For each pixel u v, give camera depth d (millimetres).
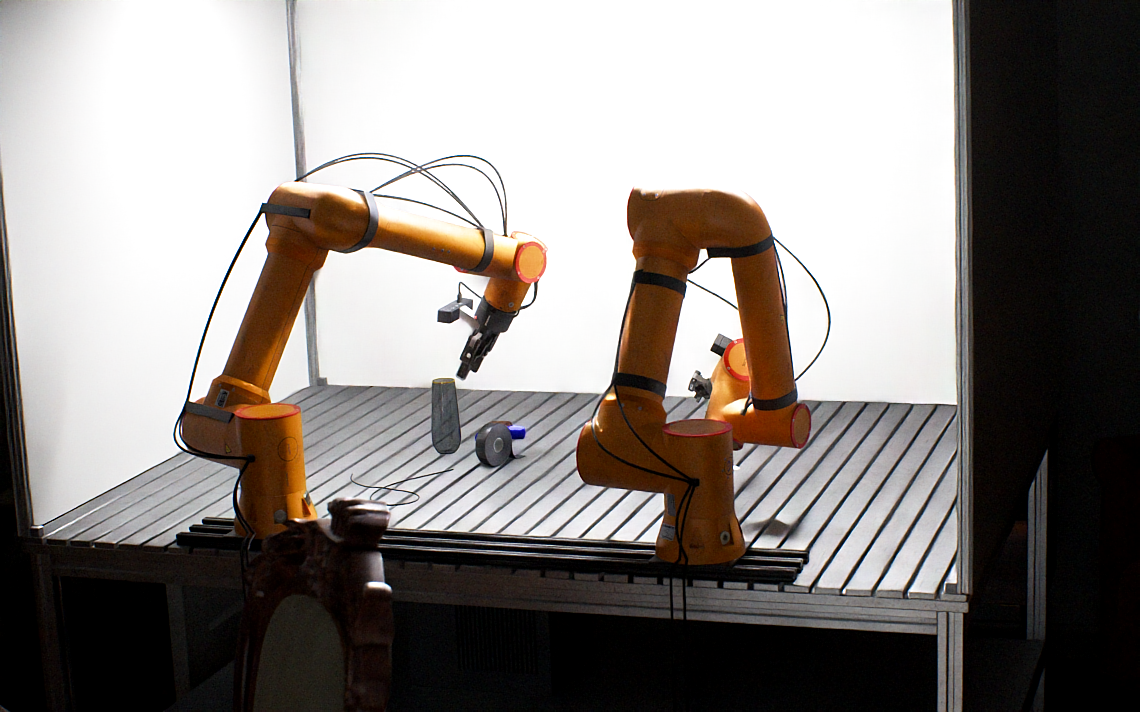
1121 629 4618
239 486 4301
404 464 4436
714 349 4136
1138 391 5093
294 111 5049
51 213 4077
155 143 4448
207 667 5054
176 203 4541
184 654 4965
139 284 4403
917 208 4661
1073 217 5056
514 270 4162
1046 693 4769
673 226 3725
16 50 3942
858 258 4724
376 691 2632
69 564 4004
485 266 4123
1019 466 4001
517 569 3697
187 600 4957
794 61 4680
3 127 3911
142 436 4431
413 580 3773
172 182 4522
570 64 4838
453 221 5002
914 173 4648
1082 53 4972
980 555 3526
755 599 3572
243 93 4815
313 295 5145
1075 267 5078
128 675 5423
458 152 4964
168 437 4535
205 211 4664
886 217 4686
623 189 4859
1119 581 4603
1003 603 4965
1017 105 3853
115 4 4274
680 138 4794
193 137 4602
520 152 4917
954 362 4704
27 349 4011
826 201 4721
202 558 3887
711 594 3595
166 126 4489
